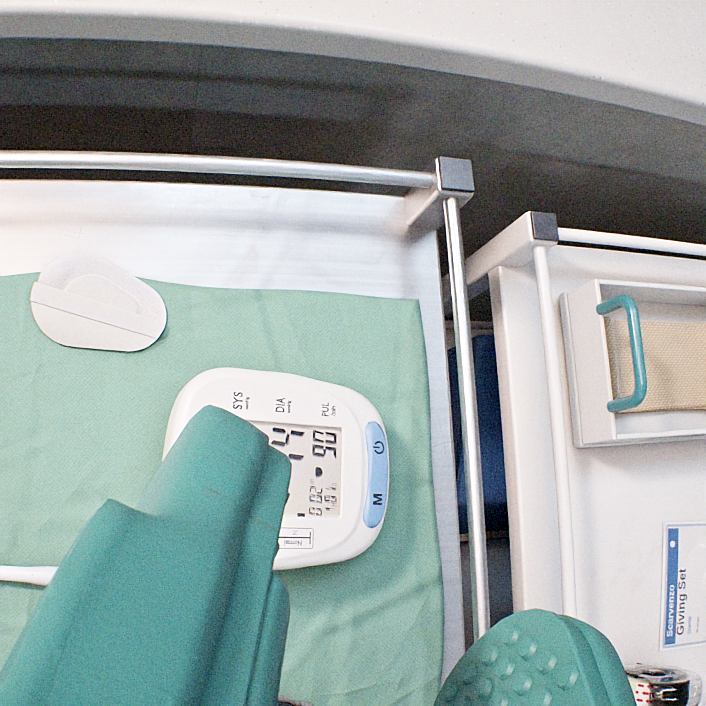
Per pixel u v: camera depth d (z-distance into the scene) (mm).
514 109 494
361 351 424
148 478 374
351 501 366
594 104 486
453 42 371
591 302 498
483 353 714
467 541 769
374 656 390
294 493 356
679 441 557
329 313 422
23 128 467
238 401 348
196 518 51
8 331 365
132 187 403
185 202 411
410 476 418
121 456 372
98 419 372
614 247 814
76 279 380
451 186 399
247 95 460
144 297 390
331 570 393
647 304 554
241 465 60
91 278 382
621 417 525
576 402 516
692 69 430
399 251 446
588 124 516
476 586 368
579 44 400
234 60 417
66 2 309
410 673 394
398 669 393
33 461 357
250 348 405
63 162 345
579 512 516
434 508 418
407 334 435
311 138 528
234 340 403
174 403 356
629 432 524
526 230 490
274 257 421
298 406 362
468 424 384
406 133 527
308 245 429
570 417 529
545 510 508
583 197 662
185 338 394
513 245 509
